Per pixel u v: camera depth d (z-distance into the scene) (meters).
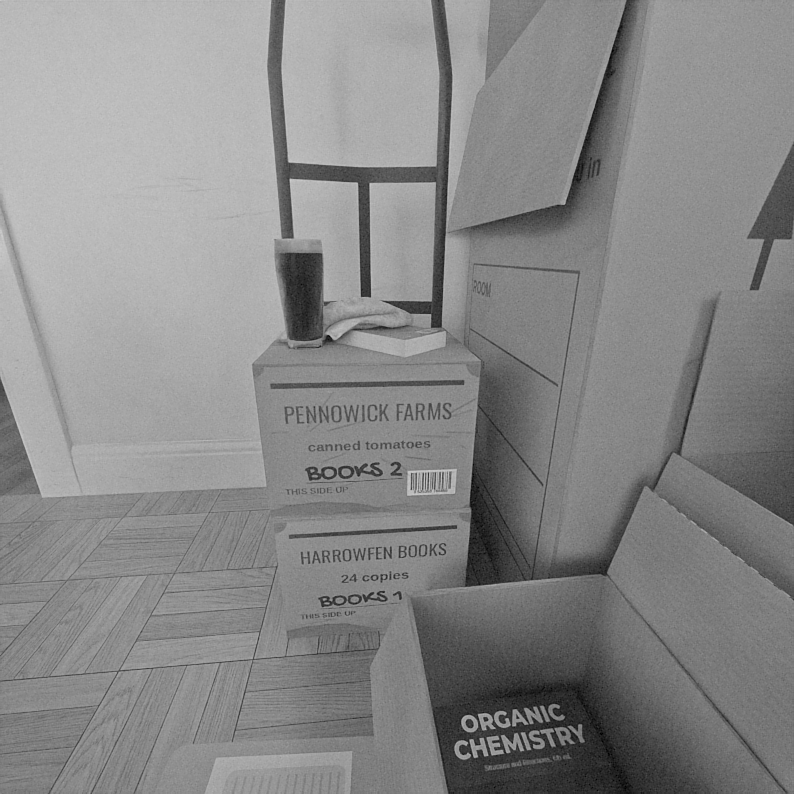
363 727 0.617
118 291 1.038
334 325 0.676
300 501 0.658
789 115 0.453
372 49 0.917
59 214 0.967
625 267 0.494
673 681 0.448
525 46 0.660
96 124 0.915
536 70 0.596
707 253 0.498
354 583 0.724
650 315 0.518
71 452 1.159
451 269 1.101
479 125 0.876
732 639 0.389
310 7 0.881
